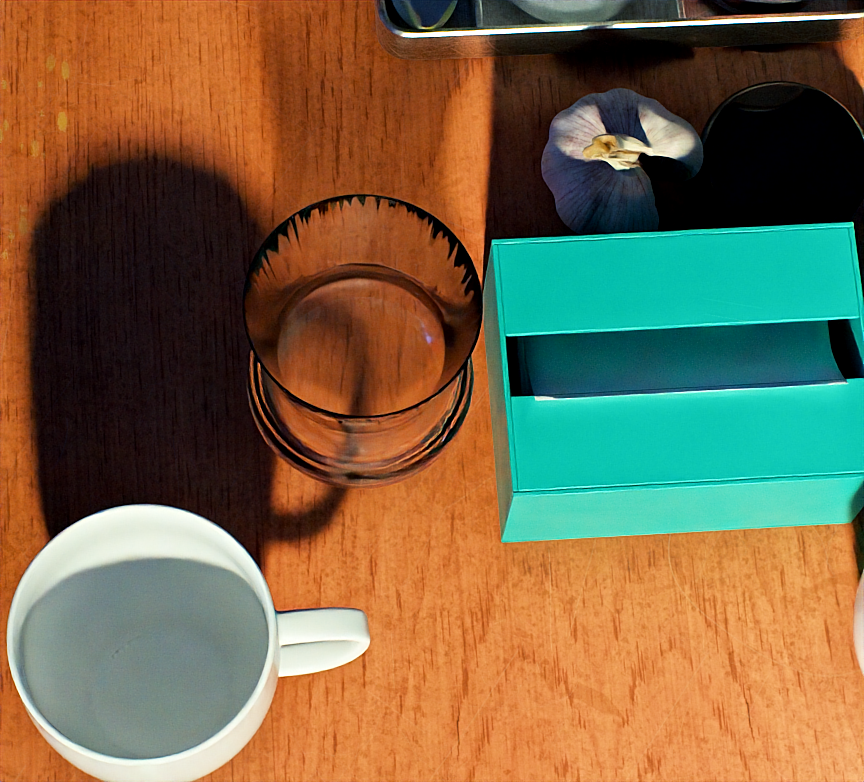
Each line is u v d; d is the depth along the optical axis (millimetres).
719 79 941
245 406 892
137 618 849
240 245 912
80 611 826
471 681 864
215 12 941
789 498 849
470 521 882
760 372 849
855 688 869
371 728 857
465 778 853
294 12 943
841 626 875
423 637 868
